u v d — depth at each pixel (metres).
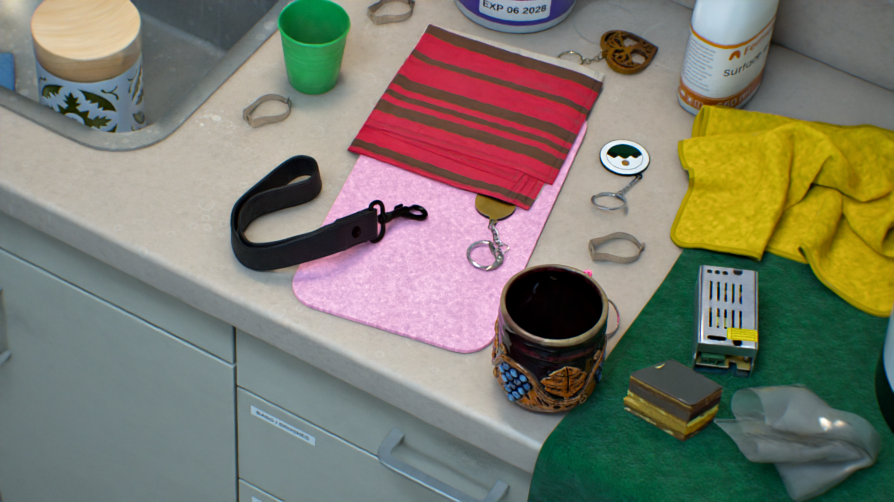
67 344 2.014
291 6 1.923
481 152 1.887
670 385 1.667
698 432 1.692
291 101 1.930
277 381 1.867
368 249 1.810
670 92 1.972
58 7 2.010
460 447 1.785
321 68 1.913
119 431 2.066
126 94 2.020
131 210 1.832
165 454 2.048
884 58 1.968
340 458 1.892
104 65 1.975
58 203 1.833
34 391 2.104
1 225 1.942
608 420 1.697
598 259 1.819
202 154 1.883
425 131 1.901
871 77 1.990
